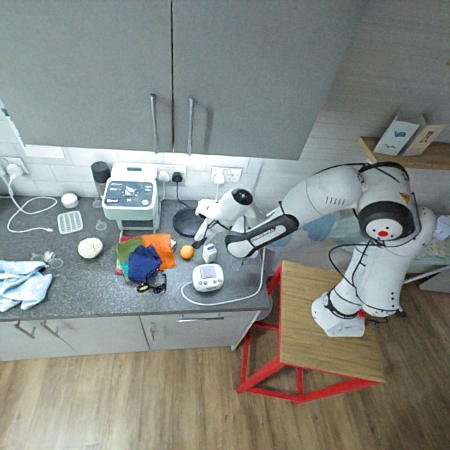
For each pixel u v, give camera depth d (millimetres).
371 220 566
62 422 1496
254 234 749
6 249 1113
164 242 1184
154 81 638
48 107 663
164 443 1501
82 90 639
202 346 1681
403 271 719
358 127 1185
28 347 1359
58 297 1023
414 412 1785
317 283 1192
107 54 585
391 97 1086
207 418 1599
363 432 1672
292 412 1681
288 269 1215
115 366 1695
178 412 1596
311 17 567
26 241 1148
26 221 1208
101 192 1194
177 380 1697
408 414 1773
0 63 582
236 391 1707
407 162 1142
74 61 590
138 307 1044
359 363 1002
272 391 1618
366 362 1009
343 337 1056
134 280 1090
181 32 566
